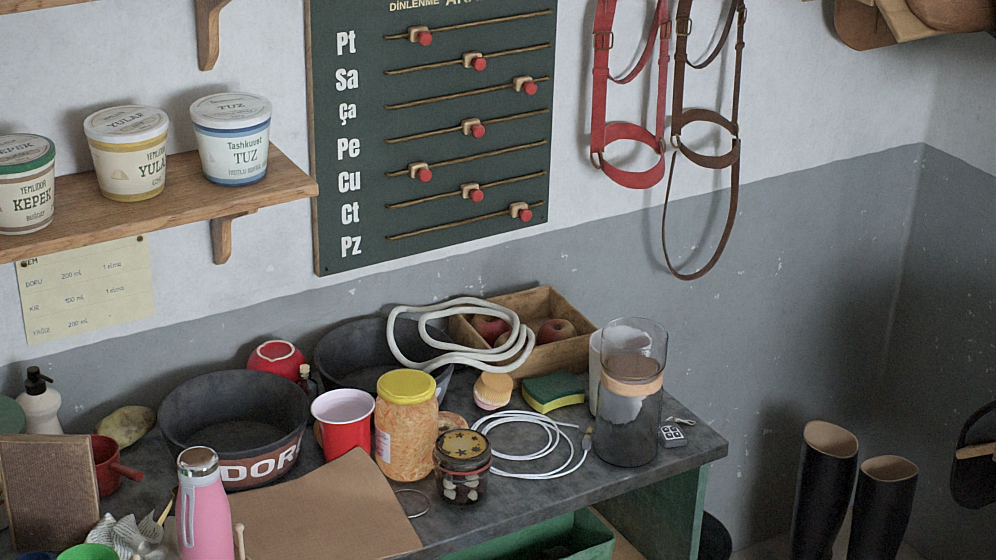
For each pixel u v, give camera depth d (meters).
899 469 2.835
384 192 2.327
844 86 2.797
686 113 2.581
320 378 2.400
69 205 1.966
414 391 2.088
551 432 2.275
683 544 2.397
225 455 2.061
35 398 2.086
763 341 3.001
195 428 2.239
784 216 2.869
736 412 3.055
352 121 2.239
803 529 2.920
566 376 2.371
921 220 3.040
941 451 3.141
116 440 2.178
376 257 2.374
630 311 2.761
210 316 2.286
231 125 1.969
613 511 2.581
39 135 1.915
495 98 2.359
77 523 1.965
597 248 2.647
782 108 2.736
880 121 2.894
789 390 3.115
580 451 2.231
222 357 2.330
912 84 2.895
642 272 2.732
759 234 2.855
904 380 3.197
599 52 2.385
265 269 2.301
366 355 2.416
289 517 2.064
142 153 1.941
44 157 1.851
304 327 2.388
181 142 2.131
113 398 2.258
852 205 2.961
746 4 2.577
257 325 2.339
